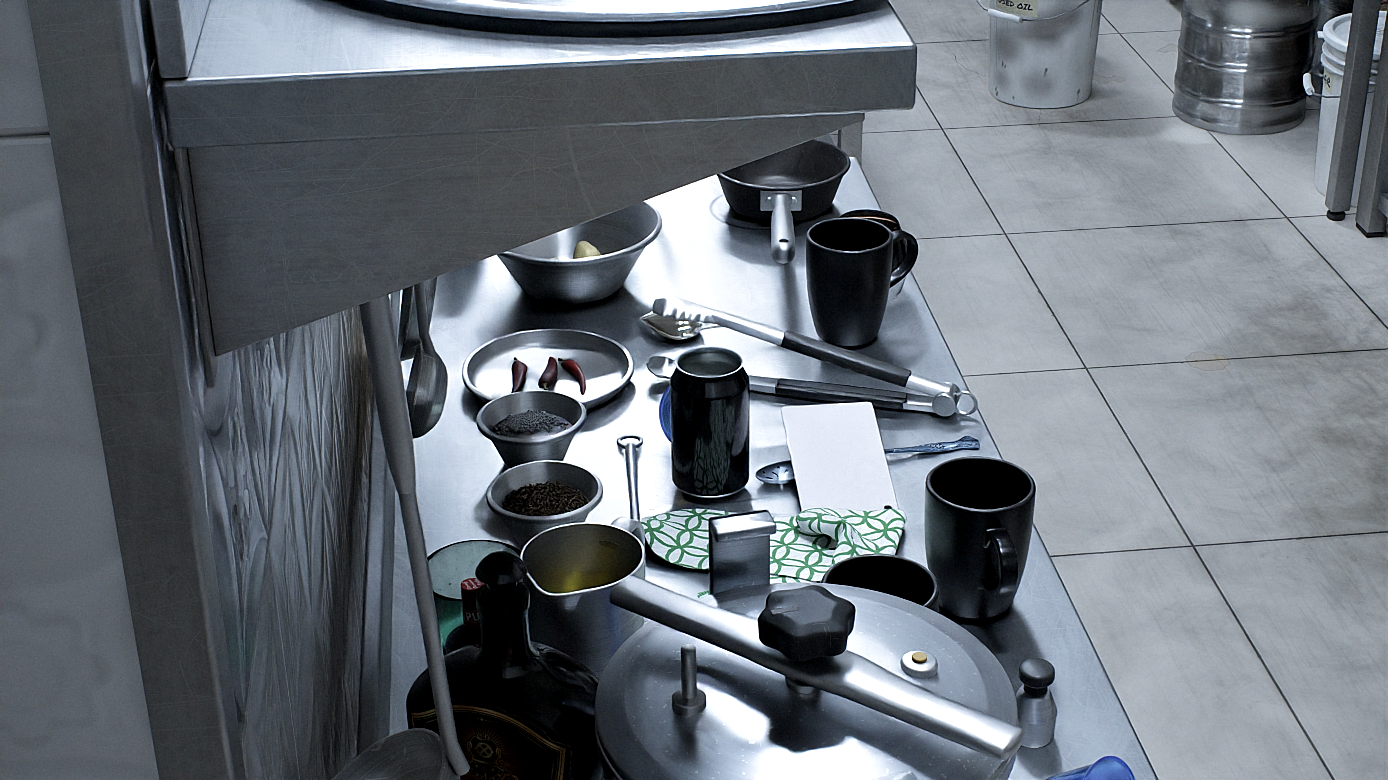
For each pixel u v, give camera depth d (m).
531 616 1.479
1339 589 3.129
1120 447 3.511
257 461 1.022
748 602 1.299
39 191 0.727
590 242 2.160
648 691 1.217
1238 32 4.646
